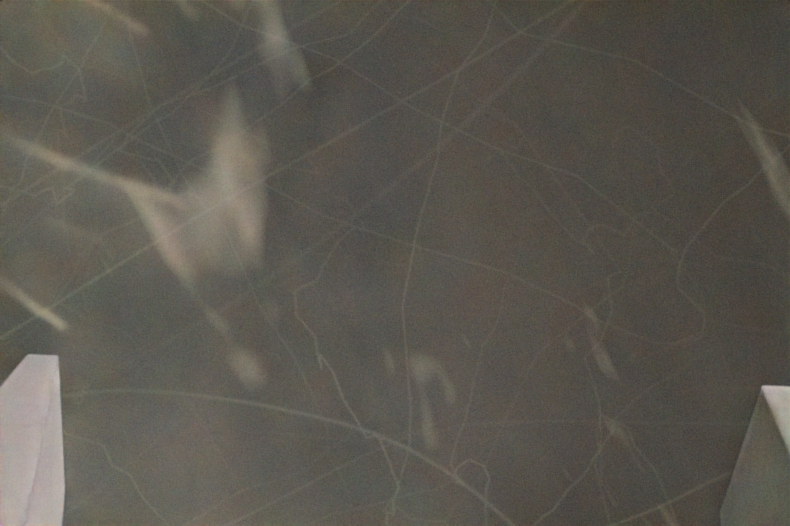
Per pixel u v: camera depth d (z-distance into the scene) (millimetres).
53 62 292
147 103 294
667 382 313
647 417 318
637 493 328
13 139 301
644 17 275
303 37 284
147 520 346
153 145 298
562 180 293
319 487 336
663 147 287
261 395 325
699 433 318
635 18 276
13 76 294
